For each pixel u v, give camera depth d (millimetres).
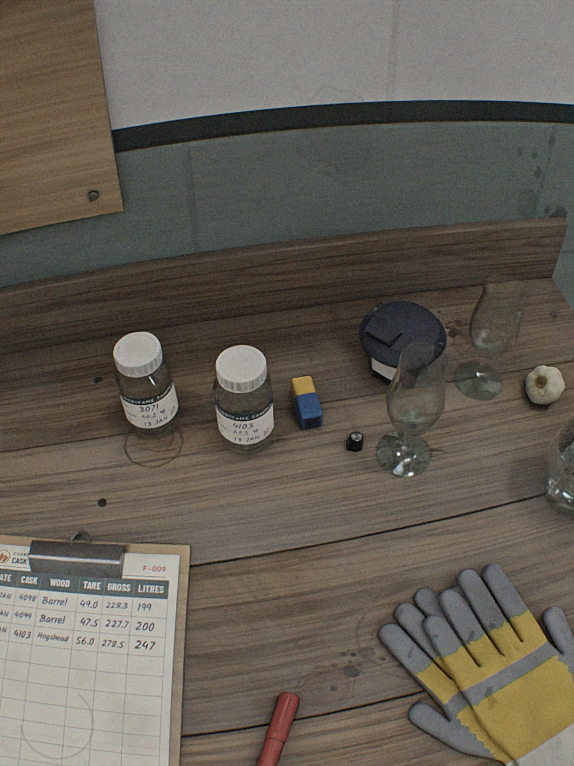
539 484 692
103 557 612
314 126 694
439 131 727
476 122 724
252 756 508
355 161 740
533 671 534
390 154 741
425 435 735
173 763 497
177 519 663
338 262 815
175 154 684
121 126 641
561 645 549
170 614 591
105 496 678
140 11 546
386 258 826
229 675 559
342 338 828
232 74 625
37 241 724
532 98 707
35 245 728
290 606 606
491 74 674
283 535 655
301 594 614
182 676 553
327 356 808
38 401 758
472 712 525
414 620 587
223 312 838
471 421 747
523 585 616
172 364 797
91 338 821
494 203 827
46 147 614
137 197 715
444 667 556
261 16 579
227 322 844
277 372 791
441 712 534
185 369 793
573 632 580
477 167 777
